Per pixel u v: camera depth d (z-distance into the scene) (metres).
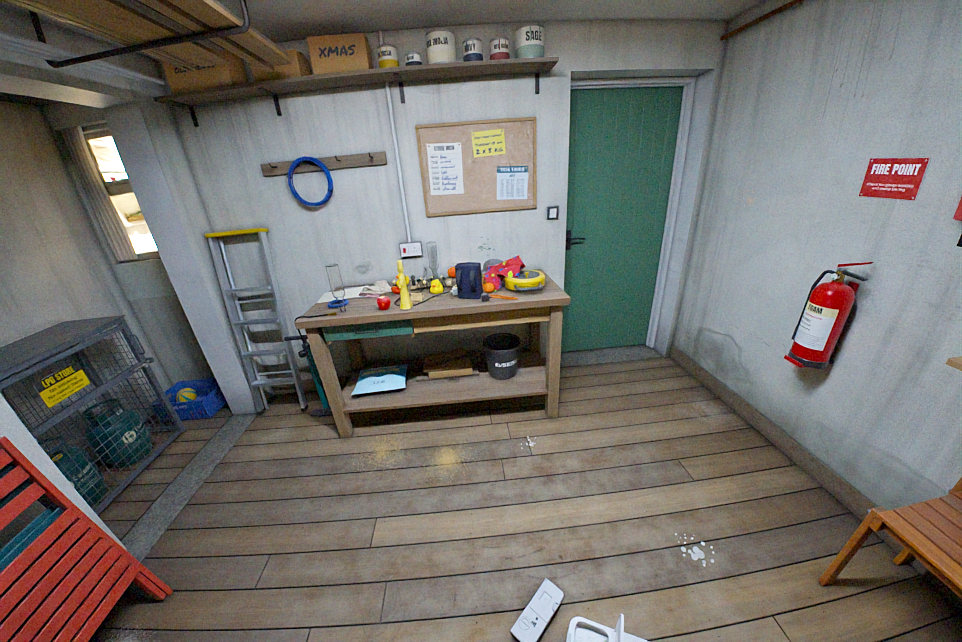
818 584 1.085
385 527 1.464
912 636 0.890
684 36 1.732
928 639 0.872
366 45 1.556
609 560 1.261
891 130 1.072
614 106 2.062
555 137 1.919
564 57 1.750
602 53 1.751
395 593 1.207
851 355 1.301
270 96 1.733
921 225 1.023
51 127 1.761
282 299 2.226
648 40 1.734
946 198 0.944
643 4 1.525
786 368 1.618
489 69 1.669
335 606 1.173
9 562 0.801
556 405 2.021
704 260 2.151
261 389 2.294
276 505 1.598
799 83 1.385
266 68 1.452
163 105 1.662
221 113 1.746
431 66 1.581
